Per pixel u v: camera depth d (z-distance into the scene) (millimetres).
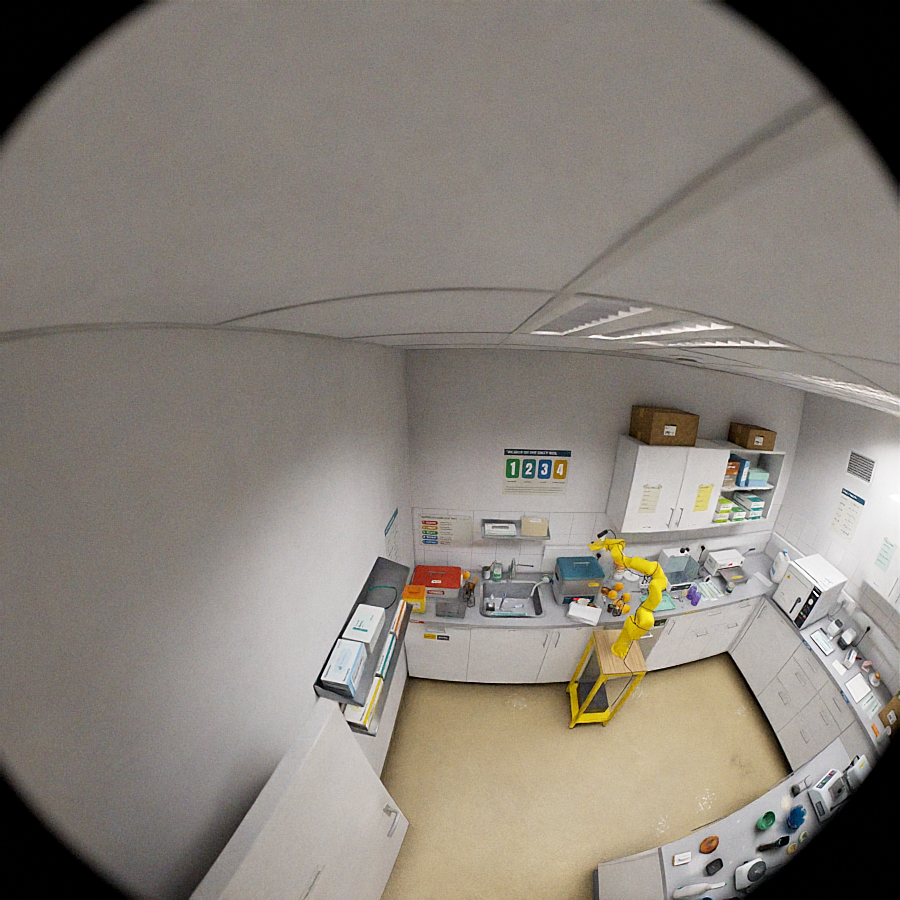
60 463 196
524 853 771
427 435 2201
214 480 501
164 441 381
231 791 325
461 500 2317
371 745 1266
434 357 2029
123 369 289
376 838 569
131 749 174
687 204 95
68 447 209
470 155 100
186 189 84
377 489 1541
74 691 135
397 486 1946
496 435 2131
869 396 400
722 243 122
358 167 107
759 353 508
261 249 188
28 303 82
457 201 148
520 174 113
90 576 225
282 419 731
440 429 2175
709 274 182
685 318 383
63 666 136
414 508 2384
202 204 103
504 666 2050
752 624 1587
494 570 2364
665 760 1139
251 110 51
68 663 145
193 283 219
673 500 1744
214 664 431
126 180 54
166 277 181
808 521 1455
